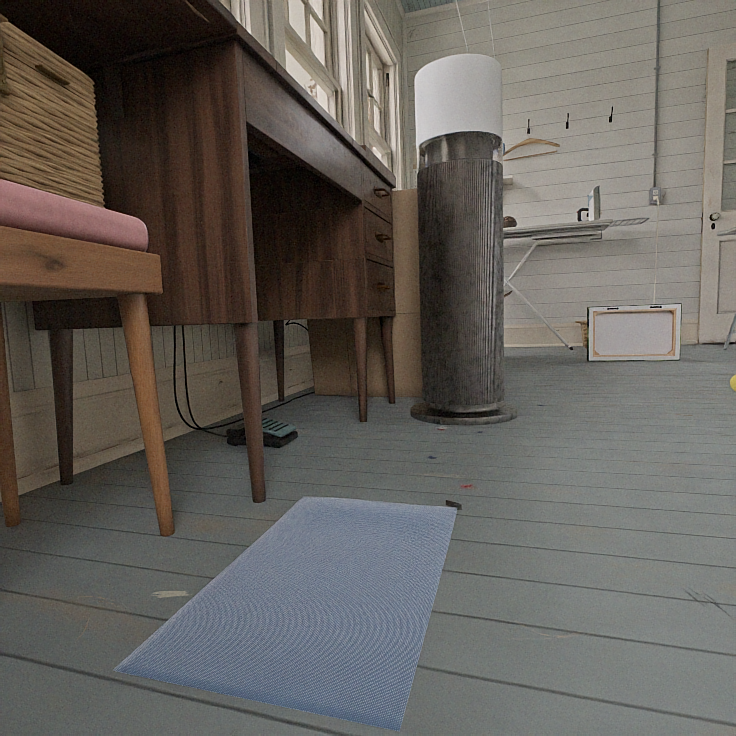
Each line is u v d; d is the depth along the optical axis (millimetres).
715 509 729
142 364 670
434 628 479
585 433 1195
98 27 698
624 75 3629
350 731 364
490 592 536
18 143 511
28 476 939
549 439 1153
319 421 1447
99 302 867
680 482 844
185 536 705
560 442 1123
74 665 446
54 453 992
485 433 1232
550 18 3734
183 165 786
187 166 784
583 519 712
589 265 3840
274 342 1788
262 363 1797
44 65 547
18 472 920
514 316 4051
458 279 1322
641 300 3758
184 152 783
